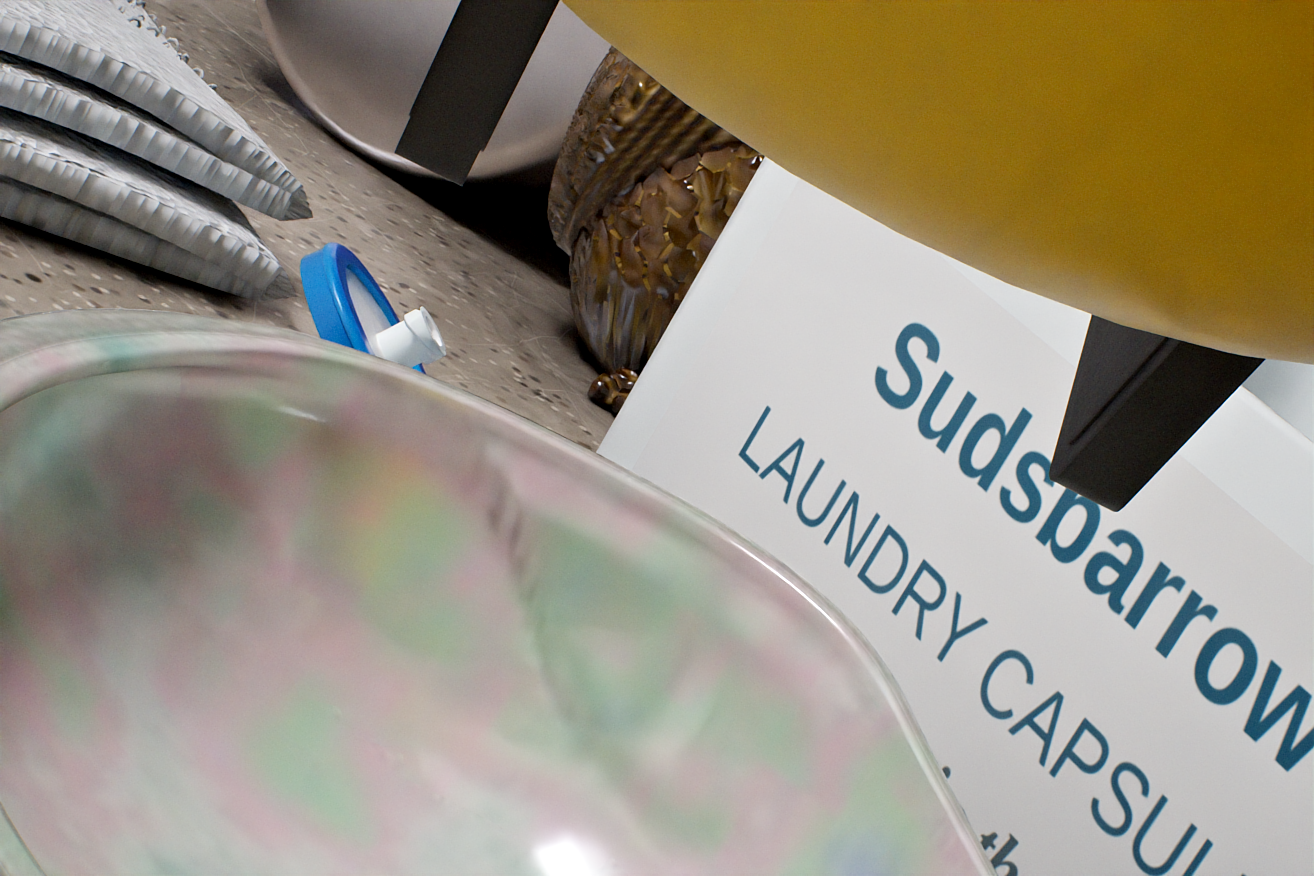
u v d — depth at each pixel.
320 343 0.251
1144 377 0.140
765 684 0.247
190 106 0.383
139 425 0.245
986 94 0.107
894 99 0.109
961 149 0.110
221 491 0.250
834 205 0.325
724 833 0.244
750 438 0.326
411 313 0.358
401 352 0.357
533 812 0.251
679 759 0.249
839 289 0.321
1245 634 0.265
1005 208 0.112
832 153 0.114
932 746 0.292
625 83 0.437
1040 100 0.106
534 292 0.483
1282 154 0.105
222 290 0.388
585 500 0.253
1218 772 0.263
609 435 0.350
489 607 0.255
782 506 0.319
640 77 0.436
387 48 0.500
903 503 0.304
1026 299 0.298
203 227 0.380
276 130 0.492
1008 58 0.105
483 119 0.140
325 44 0.506
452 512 0.255
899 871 0.227
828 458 0.315
